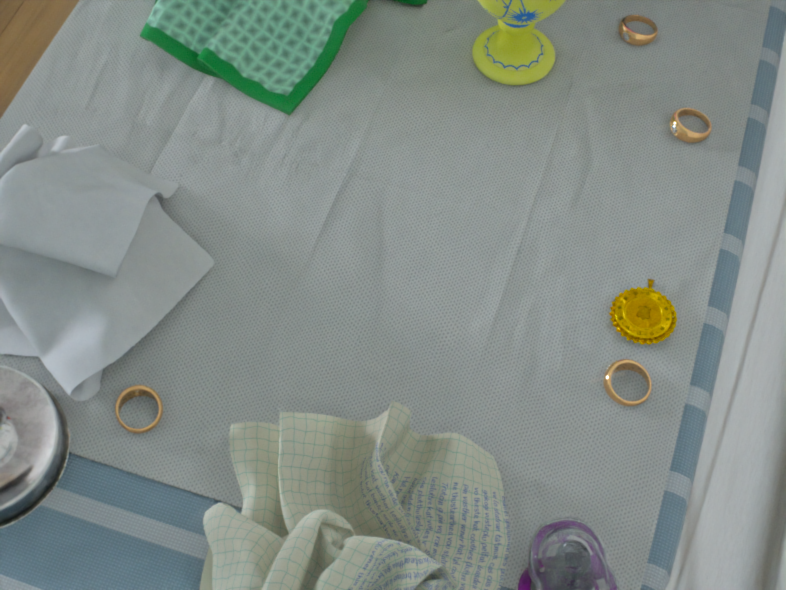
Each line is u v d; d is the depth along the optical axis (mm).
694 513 1128
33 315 610
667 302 623
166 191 663
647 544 558
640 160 681
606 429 590
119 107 701
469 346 615
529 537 560
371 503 546
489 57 713
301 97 701
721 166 679
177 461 580
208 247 647
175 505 569
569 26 737
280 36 712
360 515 553
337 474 565
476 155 682
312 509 543
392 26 736
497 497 566
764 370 861
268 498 546
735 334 1207
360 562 482
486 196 666
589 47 728
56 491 572
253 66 708
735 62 723
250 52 708
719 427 1110
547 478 576
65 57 723
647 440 587
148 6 746
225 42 704
